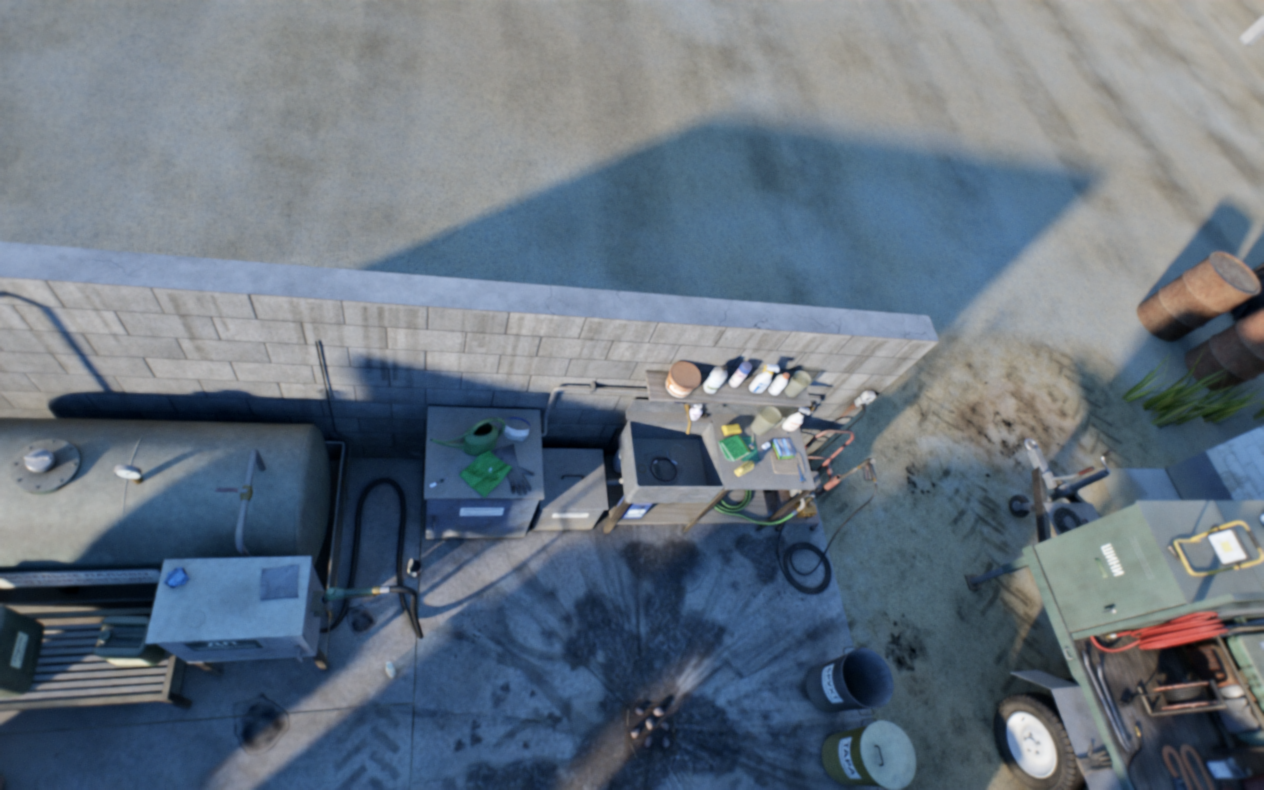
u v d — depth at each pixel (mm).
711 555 5009
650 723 4294
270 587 3120
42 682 3541
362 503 4556
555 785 4026
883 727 4131
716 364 4097
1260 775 4319
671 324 3683
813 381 4400
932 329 4155
